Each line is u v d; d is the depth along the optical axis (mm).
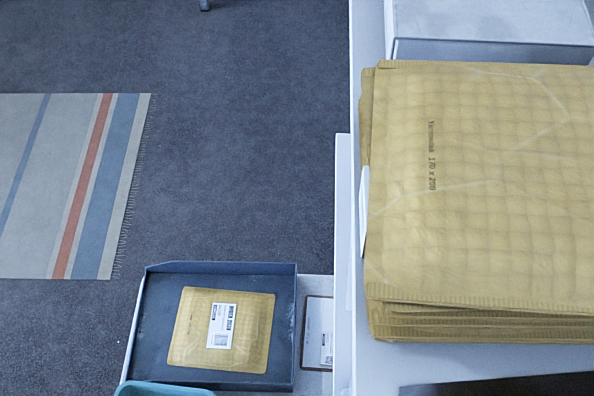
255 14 2807
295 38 2706
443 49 388
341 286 680
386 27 429
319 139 2362
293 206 2181
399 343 316
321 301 1176
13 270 2037
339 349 638
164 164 2299
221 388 1059
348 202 746
